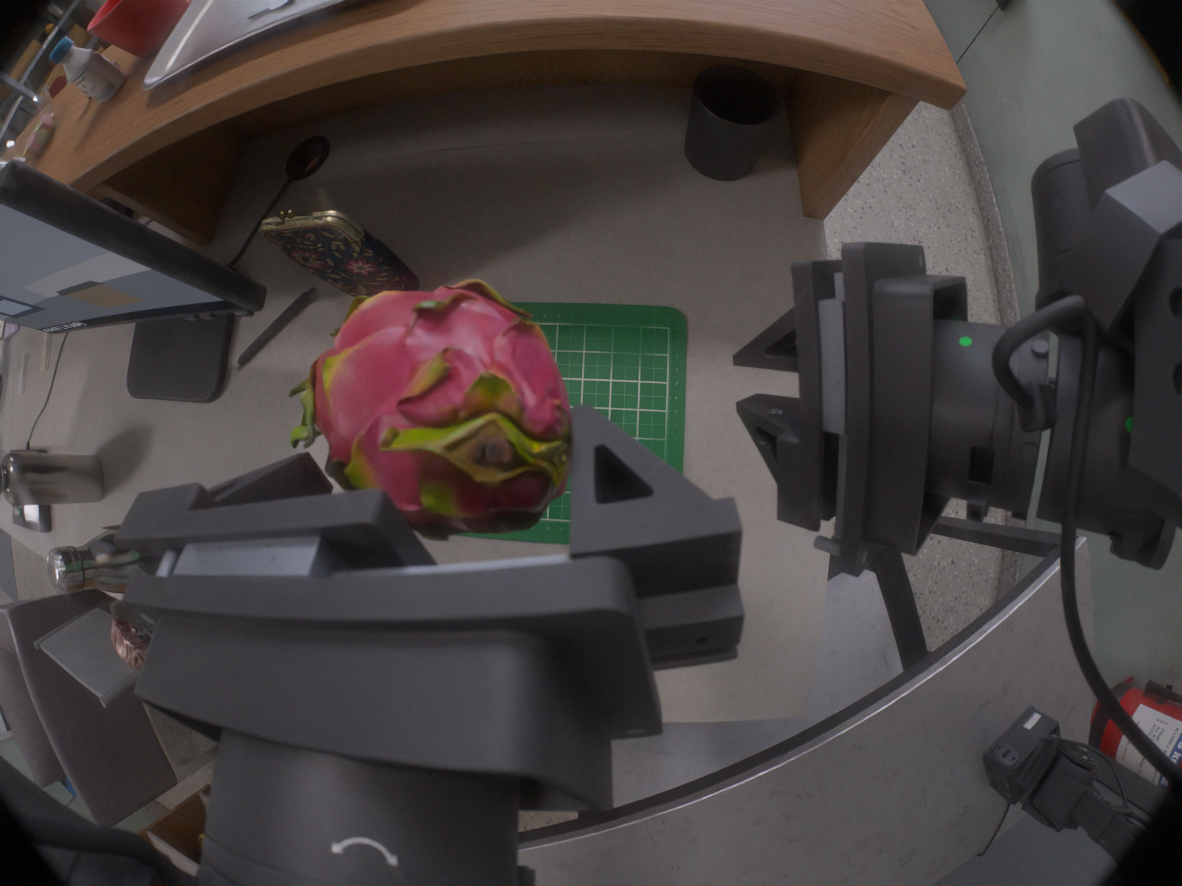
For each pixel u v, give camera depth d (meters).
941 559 1.119
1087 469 0.078
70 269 0.211
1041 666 0.394
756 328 0.445
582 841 0.426
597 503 0.103
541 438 0.106
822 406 0.142
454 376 0.104
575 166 0.466
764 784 0.417
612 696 0.078
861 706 0.440
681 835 0.419
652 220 0.457
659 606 0.099
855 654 0.889
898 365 0.118
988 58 0.861
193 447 0.482
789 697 0.424
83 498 0.455
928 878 0.381
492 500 0.103
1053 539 0.457
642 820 0.424
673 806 0.427
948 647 0.437
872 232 1.179
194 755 1.240
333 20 0.226
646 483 0.100
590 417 0.120
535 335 0.121
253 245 0.490
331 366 0.121
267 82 0.232
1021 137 0.857
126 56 0.259
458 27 0.218
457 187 0.473
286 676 0.057
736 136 0.371
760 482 0.438
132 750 0.814
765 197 0.451
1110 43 0.324
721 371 0.445
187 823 1.011
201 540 0.078
